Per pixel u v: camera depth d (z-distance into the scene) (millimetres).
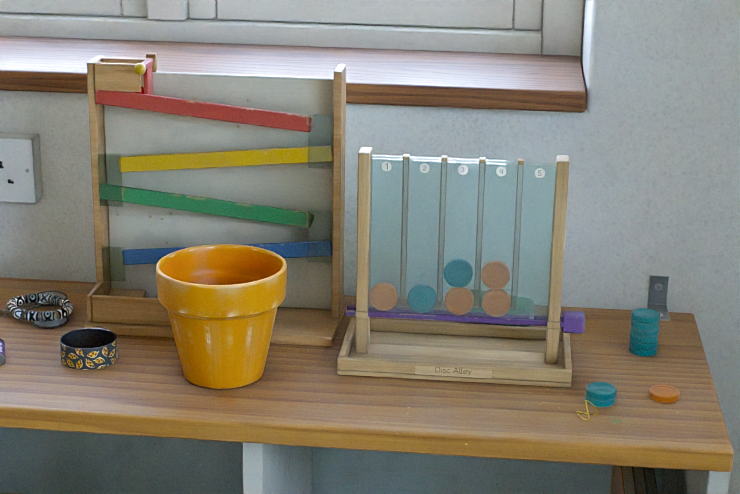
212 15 2040
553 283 1628
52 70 1833
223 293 1527
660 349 1720
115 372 1632
